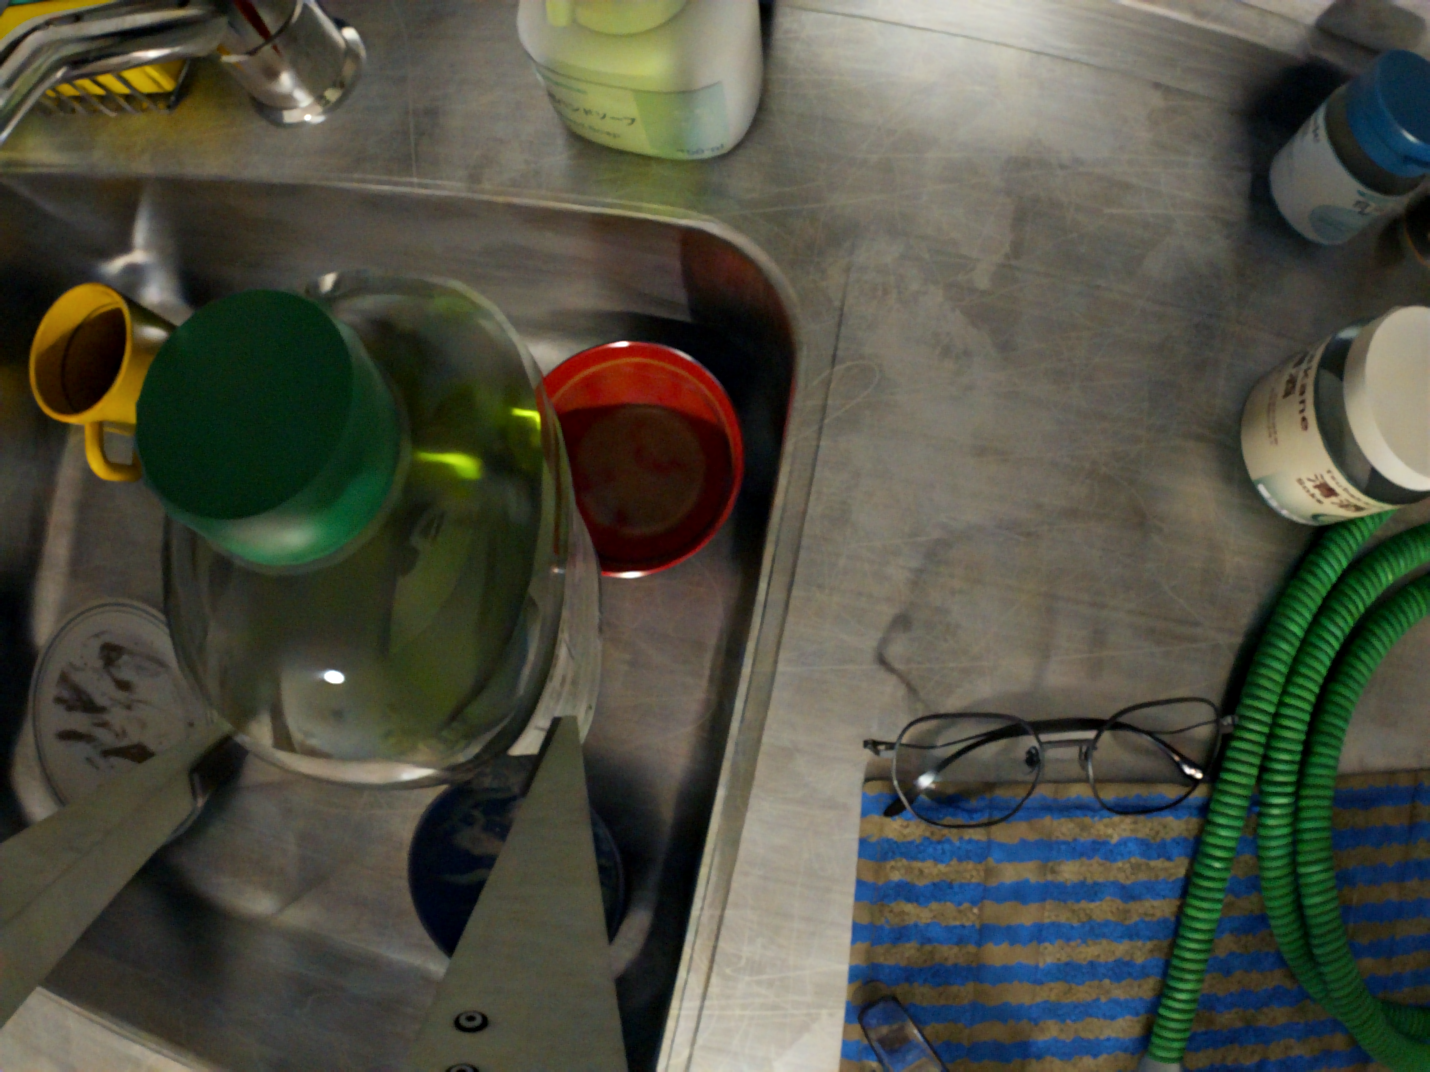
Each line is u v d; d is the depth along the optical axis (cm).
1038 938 35.4
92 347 57.6
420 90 41.2
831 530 37.9
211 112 42.4
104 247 54.7
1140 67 37.0
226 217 47.2
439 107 41.0
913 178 38.7
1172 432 36.8
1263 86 35.0
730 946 37.0
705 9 31.6
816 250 38.8
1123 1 33.0
